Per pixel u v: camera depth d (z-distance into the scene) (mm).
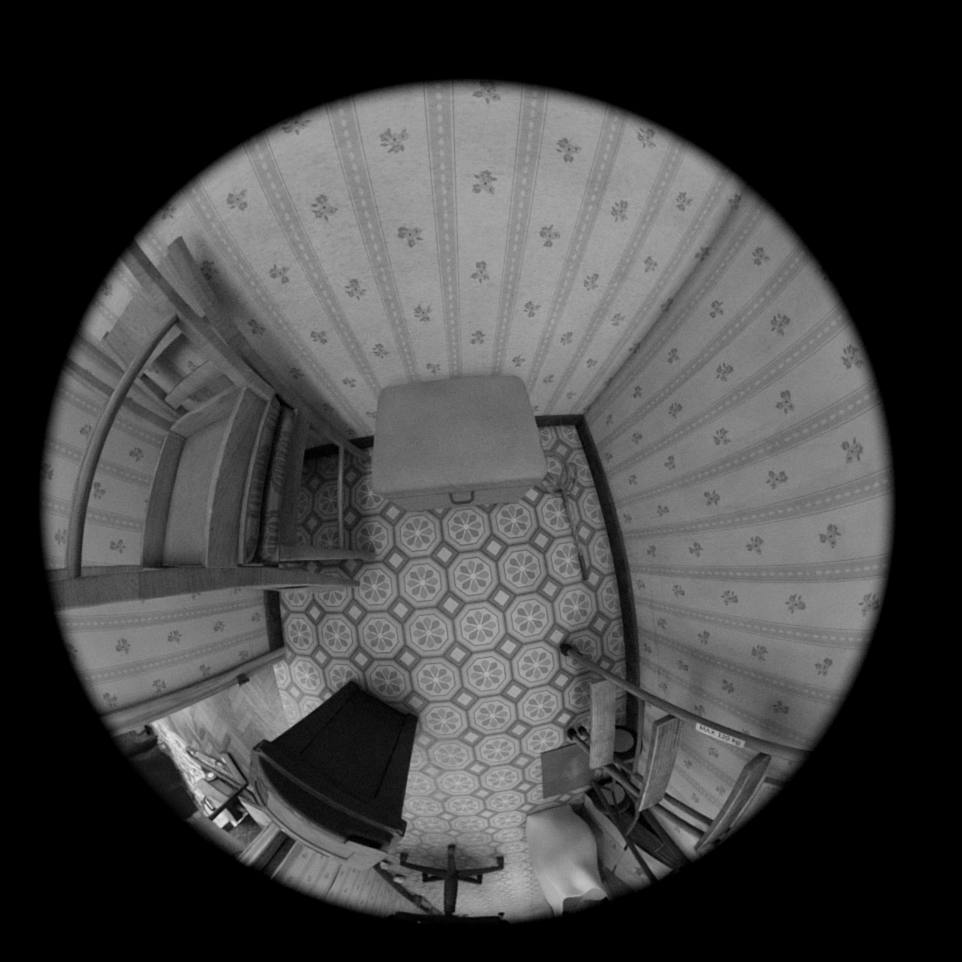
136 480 201
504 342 456
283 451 344
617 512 698
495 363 524
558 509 778
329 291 260
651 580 543
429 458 423
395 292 300
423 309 347
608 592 696
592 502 786
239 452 251
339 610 676
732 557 284
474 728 567
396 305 327
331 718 404
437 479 418
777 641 141
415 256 239
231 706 501
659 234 149
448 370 530
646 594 563
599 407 700
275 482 321
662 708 256
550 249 234
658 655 478
